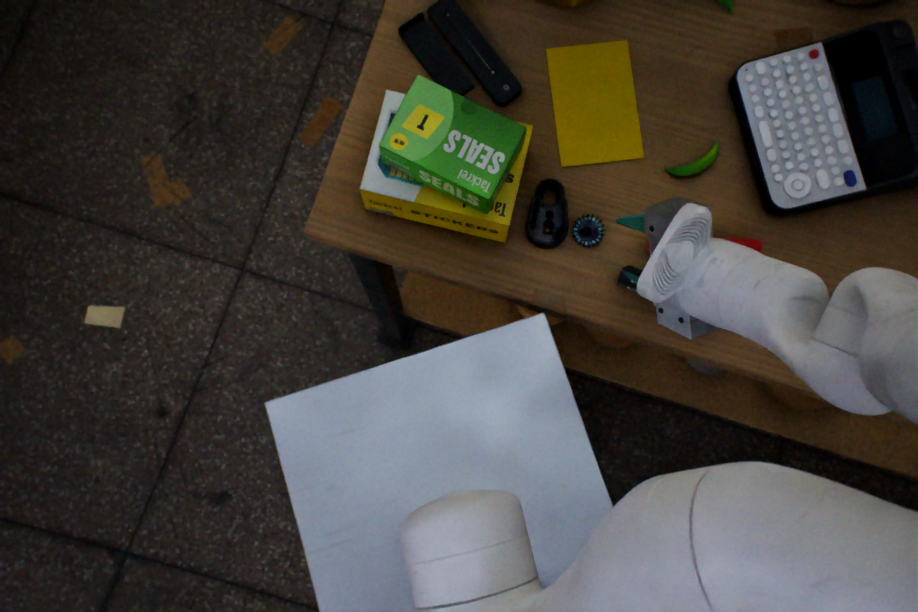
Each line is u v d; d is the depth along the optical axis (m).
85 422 1.781
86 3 1.956
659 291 0.738
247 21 1.964
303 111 1.929
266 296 1.844
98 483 1.759
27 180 1.874
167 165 1.893
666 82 1.051
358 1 1.984
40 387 1.792
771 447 1.820
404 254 0.998
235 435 1.785
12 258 1.841
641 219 0.842
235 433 1.786
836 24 1.072
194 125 1.913
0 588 1.717
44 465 1.762
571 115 1.038
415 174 0.926
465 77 1.038
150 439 1.778
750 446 1.818
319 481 0.913
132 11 1.958
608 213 1.017
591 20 1.064
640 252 1.009
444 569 0.586
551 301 0.993
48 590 1.718
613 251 1.008
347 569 0.897
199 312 1.832
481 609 0.579
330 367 1.819
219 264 1.854
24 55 1.928
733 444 1.818
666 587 0.450
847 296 0.623
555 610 0.519
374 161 0.945
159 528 1.745
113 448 1.772
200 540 1.743
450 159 0.896
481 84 1.043
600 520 0.916
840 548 0.405
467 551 0.586
